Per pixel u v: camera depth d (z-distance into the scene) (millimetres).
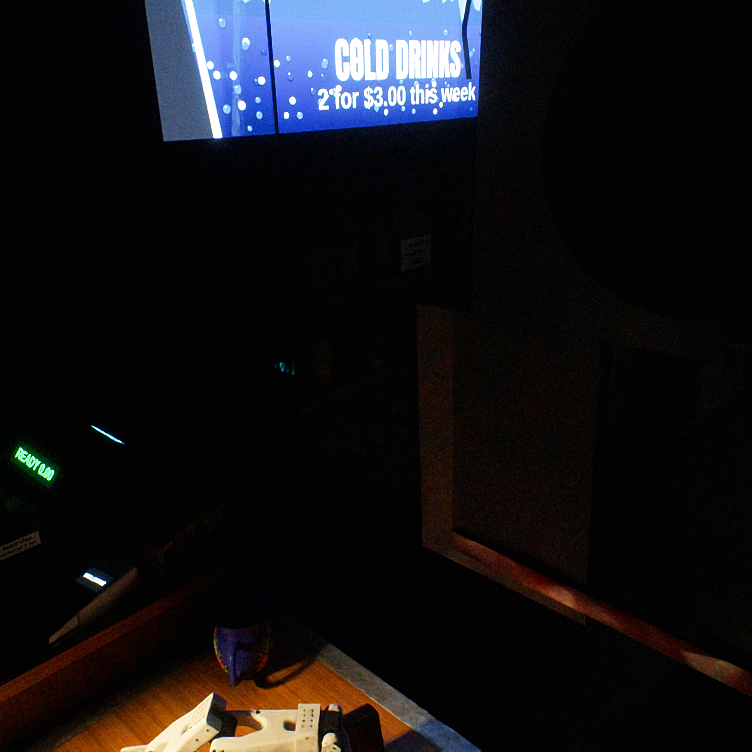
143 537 1424
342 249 1740
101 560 1330
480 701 2372
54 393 2162
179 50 1217
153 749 983
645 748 2191
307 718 939
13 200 1968
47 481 1330
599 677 2454
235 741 919
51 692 1212
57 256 2079
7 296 2011
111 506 1369
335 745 908
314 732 920
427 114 1661
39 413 1937
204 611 1402
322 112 1451
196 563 1396
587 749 2198
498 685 2431
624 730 2258
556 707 2343
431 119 1674
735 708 2320
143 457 1400
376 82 1533
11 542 1250
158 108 1214
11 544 1250
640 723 2277
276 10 1329
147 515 1419
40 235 2035
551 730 2263
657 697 2370
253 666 1267
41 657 1184
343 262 1751
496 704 2359
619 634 2638
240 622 1345
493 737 2244
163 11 1185
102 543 1365
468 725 2287
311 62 1406
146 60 1184
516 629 2672
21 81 1920
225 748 913
